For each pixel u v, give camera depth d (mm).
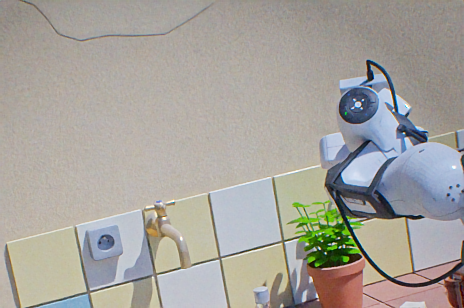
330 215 2924
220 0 2821
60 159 2791
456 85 3032
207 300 2951
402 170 1966
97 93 2784
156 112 2832
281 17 2870
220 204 2910
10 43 2707
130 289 2890
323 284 2864
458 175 1871
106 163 2823
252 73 2878
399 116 2211
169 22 2795
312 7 2886
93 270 2855
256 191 2929
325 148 2396
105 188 2835
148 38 2792
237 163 2913
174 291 2922
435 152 1919
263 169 2934
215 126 2879
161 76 2818
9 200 2778
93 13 2742
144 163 2849
